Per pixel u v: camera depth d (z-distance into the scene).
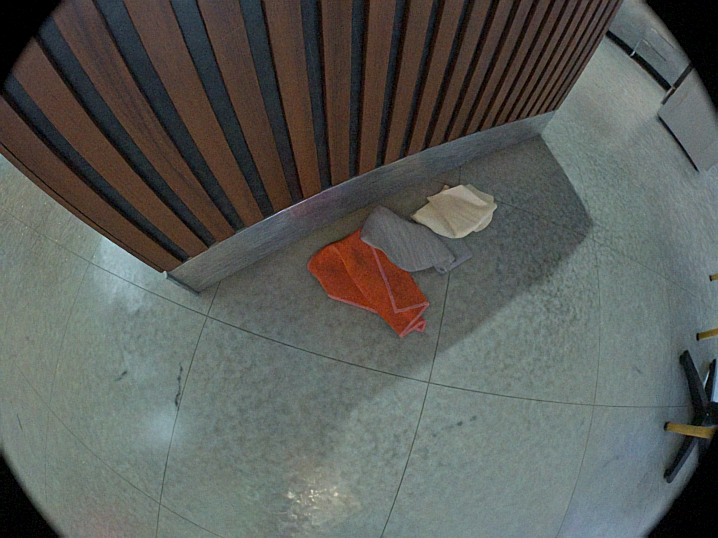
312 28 0.180
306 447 0.373
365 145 0.356
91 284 0.451
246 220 0.363
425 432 0.384
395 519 0.328
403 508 0.336
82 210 0.182
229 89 0.189
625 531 0.240
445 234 0.489
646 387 0.385
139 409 0.372
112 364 0.396
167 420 0.371
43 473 0.261
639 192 0.605
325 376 0.415
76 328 0.413
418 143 0.413
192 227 0.322
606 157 0.646
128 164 0.186
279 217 0.406
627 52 1.703
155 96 0.159
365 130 0.329
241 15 0.135
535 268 0.488
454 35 0.234
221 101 0.202
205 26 0.129
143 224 0.264
